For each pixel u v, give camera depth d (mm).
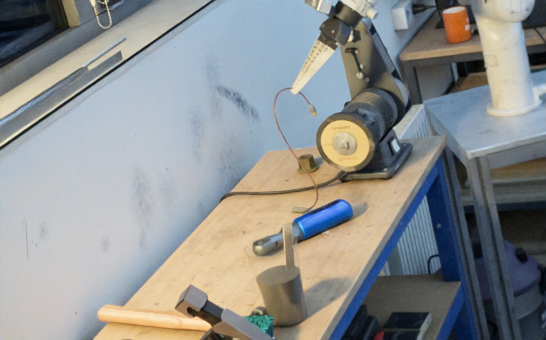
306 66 2410
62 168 2188
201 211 2656
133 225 2391
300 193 2564
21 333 2032
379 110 2524
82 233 2226
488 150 2598
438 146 2632
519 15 2621
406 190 2435
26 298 2054
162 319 2087
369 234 2273
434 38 4039
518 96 2743
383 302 2714
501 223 4366
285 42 3171
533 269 3464
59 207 2168
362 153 2450
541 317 3479
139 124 2451
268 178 2701
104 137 2326
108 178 2325
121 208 2357
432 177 2601
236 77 2882
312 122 3286
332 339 2004
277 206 2525
